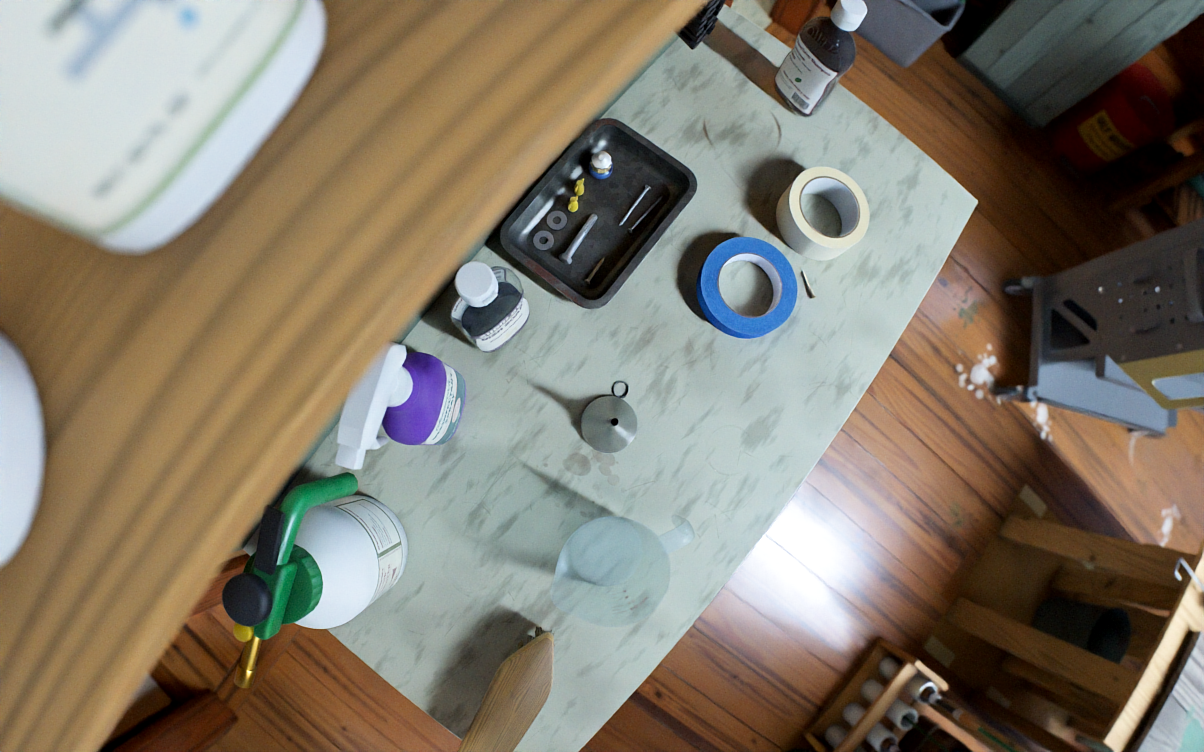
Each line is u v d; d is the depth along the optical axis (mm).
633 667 626
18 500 127
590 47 152
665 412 659
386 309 144
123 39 88
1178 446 1513
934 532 1505
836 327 667
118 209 118
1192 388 1183
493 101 150
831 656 1471
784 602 1493
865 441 1540
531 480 652
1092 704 958
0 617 135
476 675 627
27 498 130
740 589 1499
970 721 1029
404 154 149
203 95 116
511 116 149
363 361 153
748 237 653
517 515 648
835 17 525
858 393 658
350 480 528
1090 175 1621
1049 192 1624
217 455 140
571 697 623
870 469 1530
